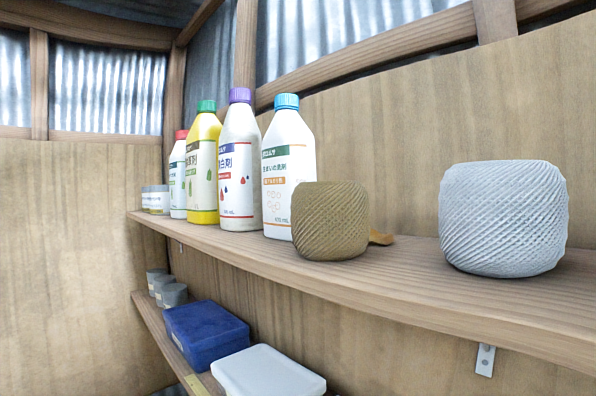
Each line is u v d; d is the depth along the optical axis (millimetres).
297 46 638
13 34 787
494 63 262
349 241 236
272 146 357
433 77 319
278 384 410
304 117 494
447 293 151
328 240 233
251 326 672
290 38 645
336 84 543
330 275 204
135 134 1096
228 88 870
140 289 1054
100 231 944
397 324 372
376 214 395
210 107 554
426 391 333
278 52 692
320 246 237
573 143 215
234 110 441
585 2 246
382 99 377
